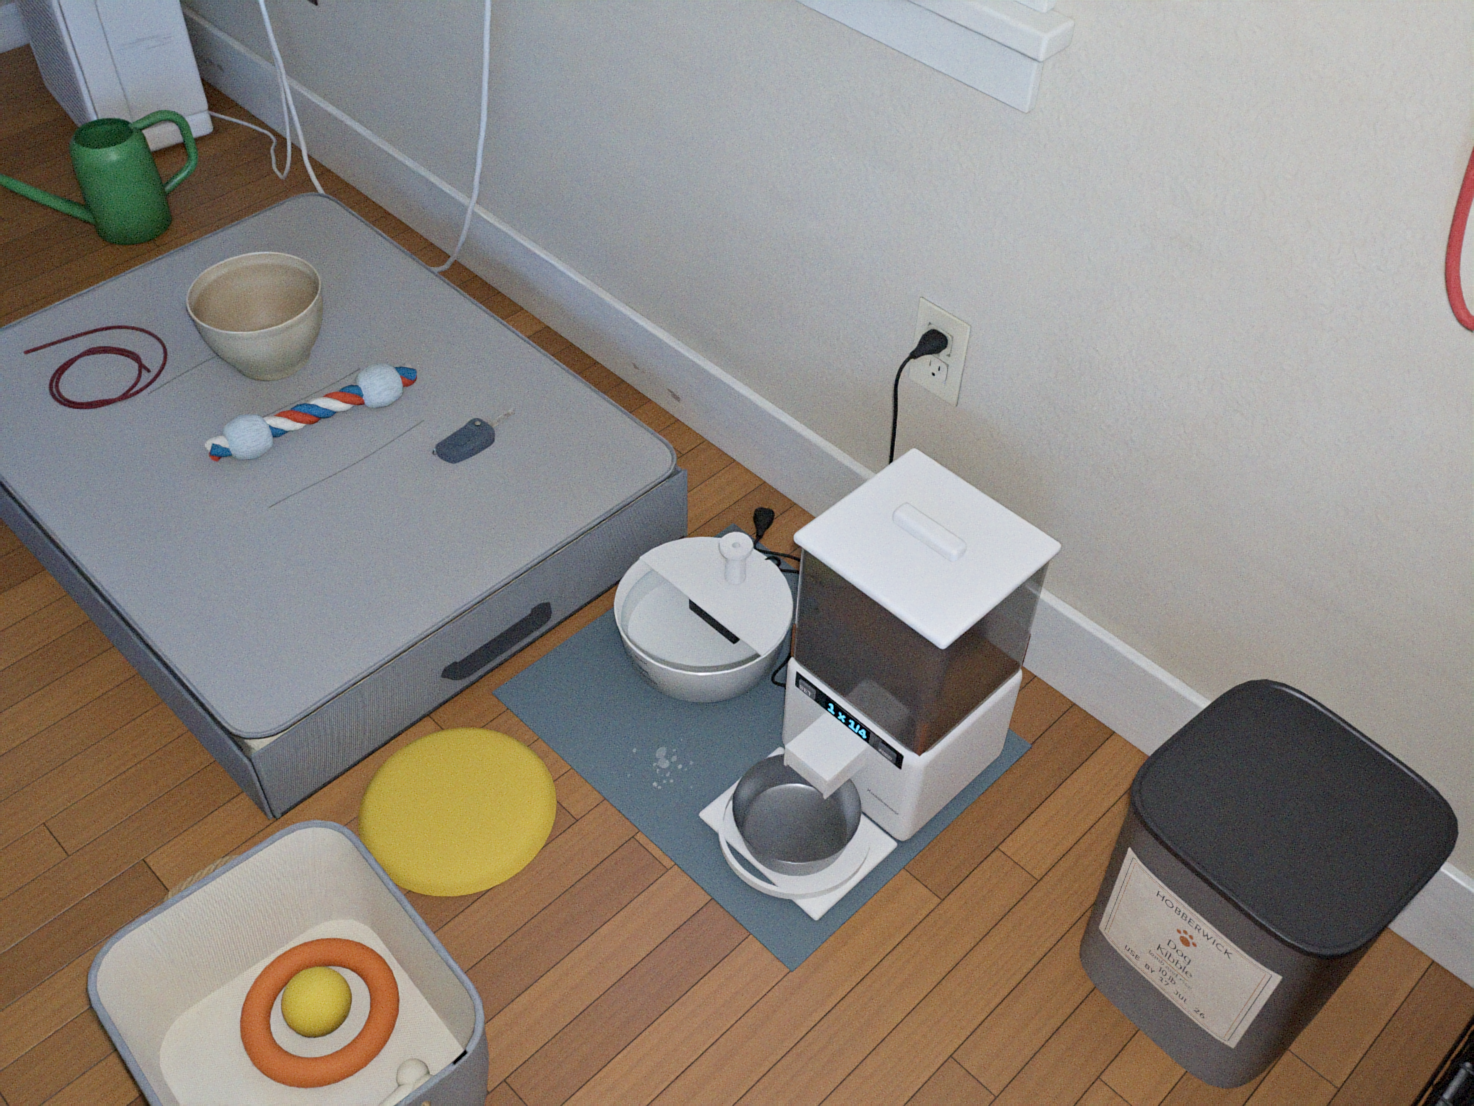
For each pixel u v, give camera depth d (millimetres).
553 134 1906
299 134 2287
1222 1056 1349
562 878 1532
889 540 1382
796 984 1457
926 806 1532
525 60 1864
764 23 1510
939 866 1553
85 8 2224
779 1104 1374
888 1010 1441
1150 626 1560
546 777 1603
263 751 1492
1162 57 1191
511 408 1789
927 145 1432
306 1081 1351
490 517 1682
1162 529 1472
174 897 1322
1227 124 1180
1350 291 1177
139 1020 1349
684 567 1726
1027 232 1396
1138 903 1321
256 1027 1379
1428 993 1466
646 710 1680
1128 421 1429
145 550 1636
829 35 1451
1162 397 1381
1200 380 1337
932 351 1541
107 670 1705
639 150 1785
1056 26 1221
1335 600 1356
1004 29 1236
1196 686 1557
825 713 1520
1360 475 1263
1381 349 1184
